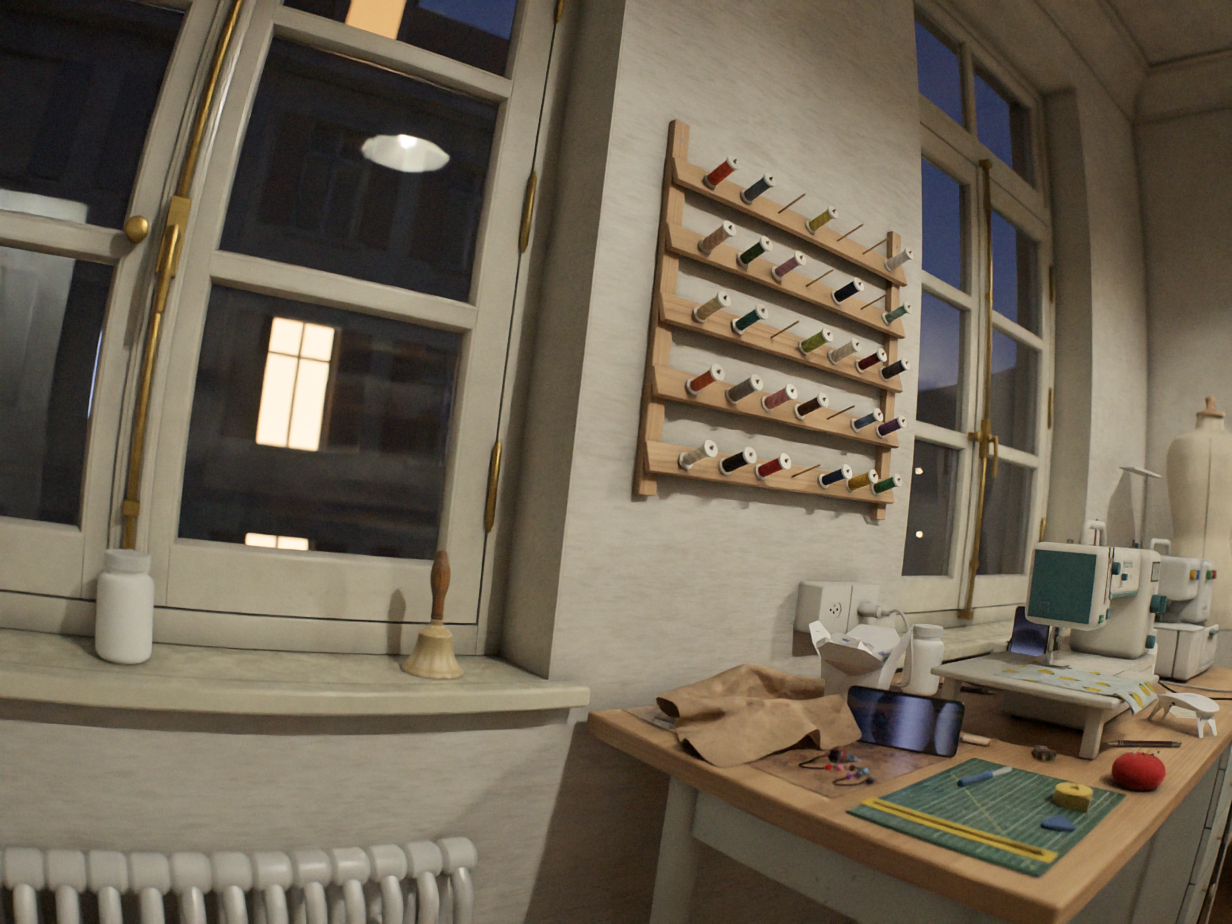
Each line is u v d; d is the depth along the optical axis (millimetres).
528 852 1005
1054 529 2200
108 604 734
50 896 642
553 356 1122
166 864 653
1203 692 1228
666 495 1137
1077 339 2199
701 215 1176
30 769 647
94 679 671
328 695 816
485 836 967
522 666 1084
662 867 912
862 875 691
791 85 1307
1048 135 2314
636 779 1111
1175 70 2331
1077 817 653
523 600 1104
